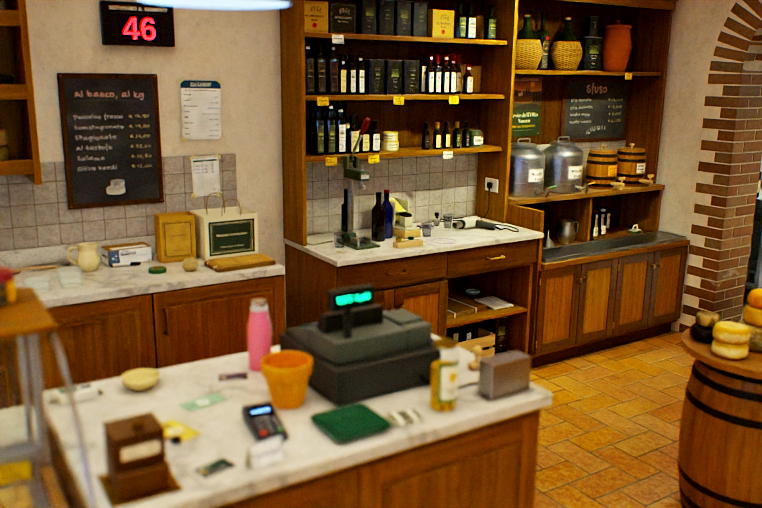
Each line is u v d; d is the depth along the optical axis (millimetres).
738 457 2938
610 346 5228
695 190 5305
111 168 3706
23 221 3553
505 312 4572
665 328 5530
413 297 4134
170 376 2301
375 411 2046
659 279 5286
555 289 4733
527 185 4813
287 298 4380
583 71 4959
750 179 5223
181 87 3822
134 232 3844
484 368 2178
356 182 4493
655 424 4087
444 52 4646
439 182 4828
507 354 2234
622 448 3819
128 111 3695
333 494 1892
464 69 4754
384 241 4255
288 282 4343
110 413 2050
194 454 1840
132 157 3750
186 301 3453
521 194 4828
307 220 4366
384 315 2324
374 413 2038
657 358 5038
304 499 1846
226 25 3893
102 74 3597
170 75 3791
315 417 2010
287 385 2054
